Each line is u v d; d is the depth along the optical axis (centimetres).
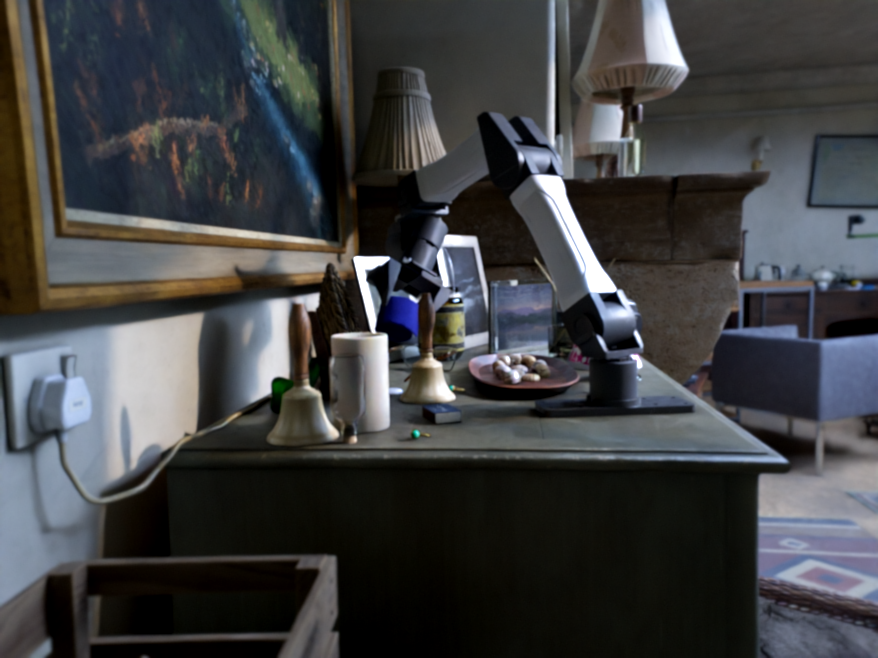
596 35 203.9
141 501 88.2
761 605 166.6
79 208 73.1
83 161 74.0
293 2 146.4
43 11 66.2
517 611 79.4
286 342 143.9
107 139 78.4
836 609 182.2
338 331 103.7
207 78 104.1
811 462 417.1
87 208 74.4
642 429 85.9
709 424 88.0
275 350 137.2
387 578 80.4
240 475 80.8
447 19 183.9
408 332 113.8
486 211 189.0
